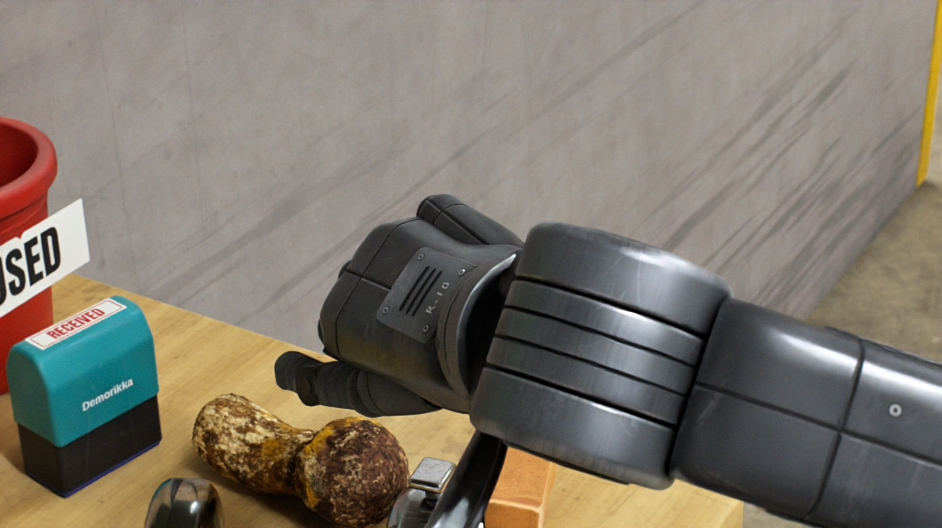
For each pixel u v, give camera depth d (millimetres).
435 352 657
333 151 1560
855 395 541
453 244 693
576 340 544
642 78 2092
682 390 553
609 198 2094
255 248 1493
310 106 1513
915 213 3185
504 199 1863
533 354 549
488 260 648
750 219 2534
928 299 2928
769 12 2400
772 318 547
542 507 907
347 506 894
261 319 1527
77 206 1032
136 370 956
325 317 716
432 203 720
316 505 905
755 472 541
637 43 2056
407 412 701
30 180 984
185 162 1384
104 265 1329
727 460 542
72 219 1031
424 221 716
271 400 1028
